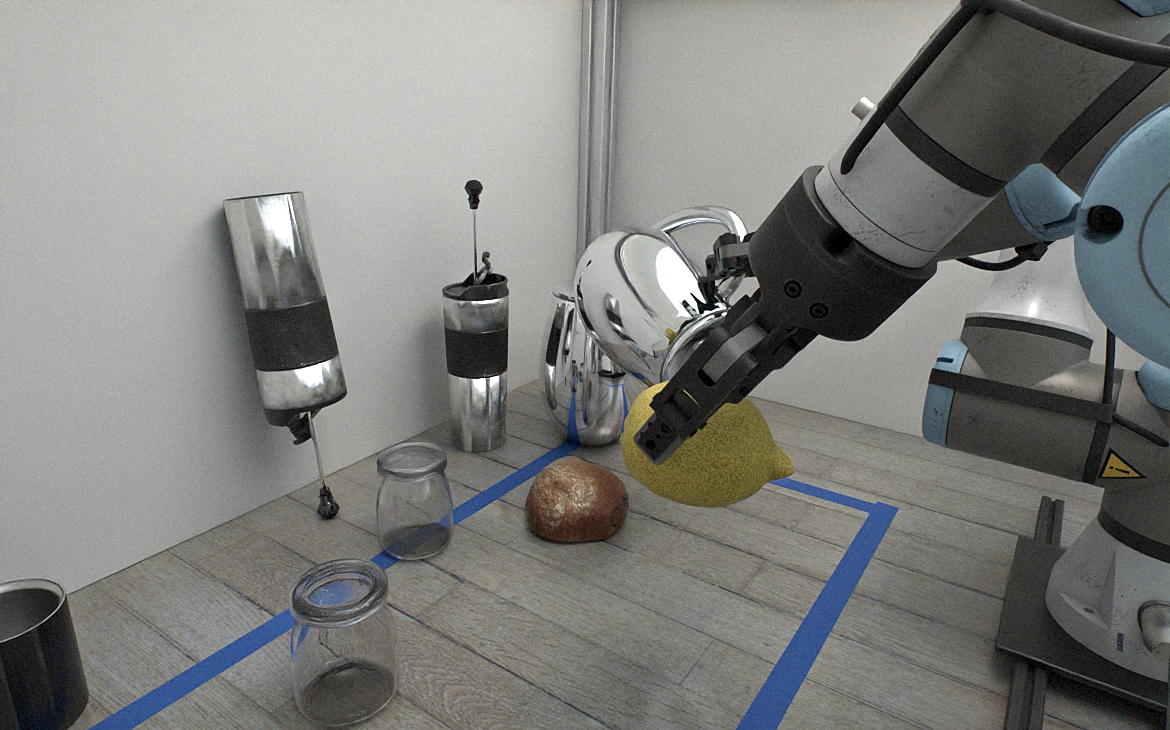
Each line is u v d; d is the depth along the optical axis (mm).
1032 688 512
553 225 1069
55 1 521
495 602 614
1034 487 831
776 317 341
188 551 670
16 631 496
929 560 689
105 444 608
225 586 624
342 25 716
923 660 563
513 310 1030
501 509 754
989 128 272
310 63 695
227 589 620
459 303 814
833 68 900
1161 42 238
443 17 820
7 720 443
